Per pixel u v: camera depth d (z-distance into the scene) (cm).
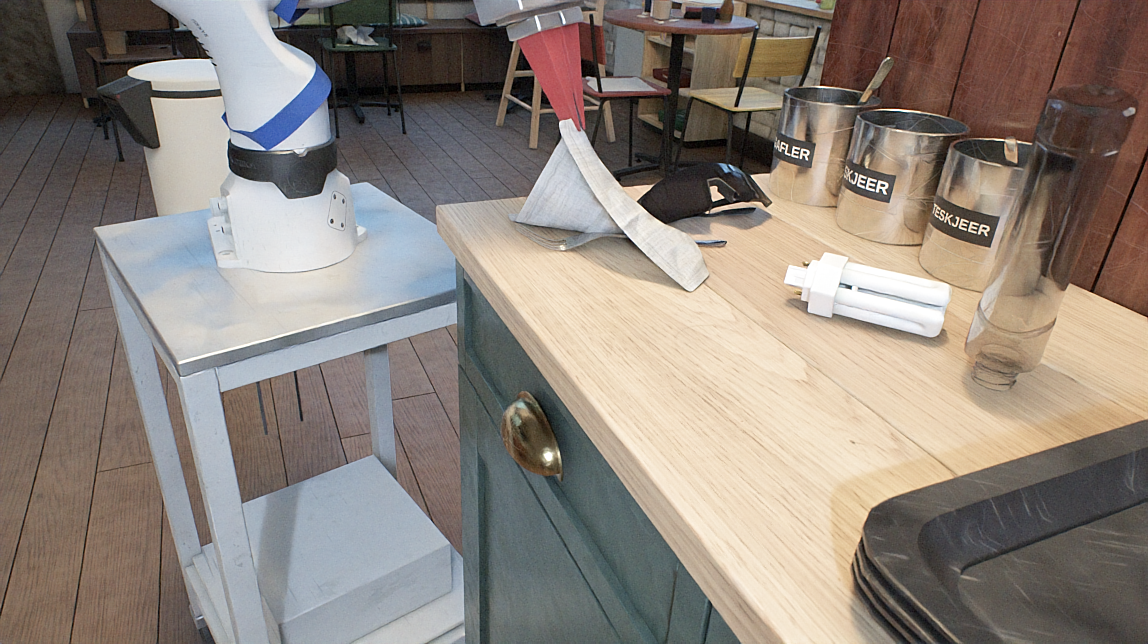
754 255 69.9
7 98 477.3
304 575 110.2
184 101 225.1
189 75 225.8
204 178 236.5
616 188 64.9
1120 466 38.0
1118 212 63.4
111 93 218.4
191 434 77.4
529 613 77.3
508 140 440.8
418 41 520.4
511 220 73.8
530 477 67.4
